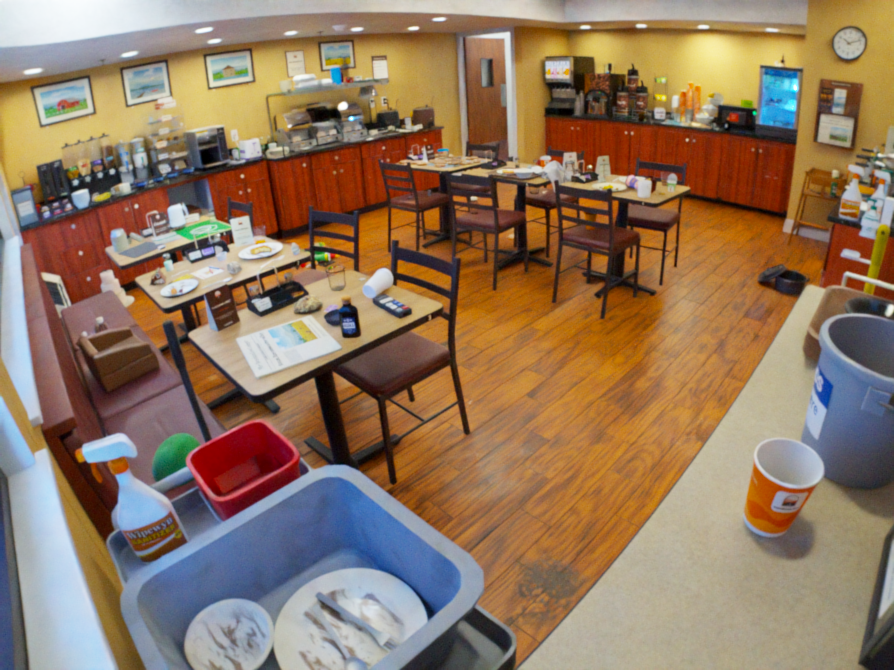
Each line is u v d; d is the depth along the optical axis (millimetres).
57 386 1096
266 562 750
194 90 4642
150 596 606
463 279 4012
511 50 6314
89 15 2445
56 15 2319
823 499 533
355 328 1660
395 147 5919
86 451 690
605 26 6064
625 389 2600
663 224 3529
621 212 3480
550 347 3022
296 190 5184
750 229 4885
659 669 388
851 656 360
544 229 5050
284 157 4937
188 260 2533
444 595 689
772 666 368
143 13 2673
